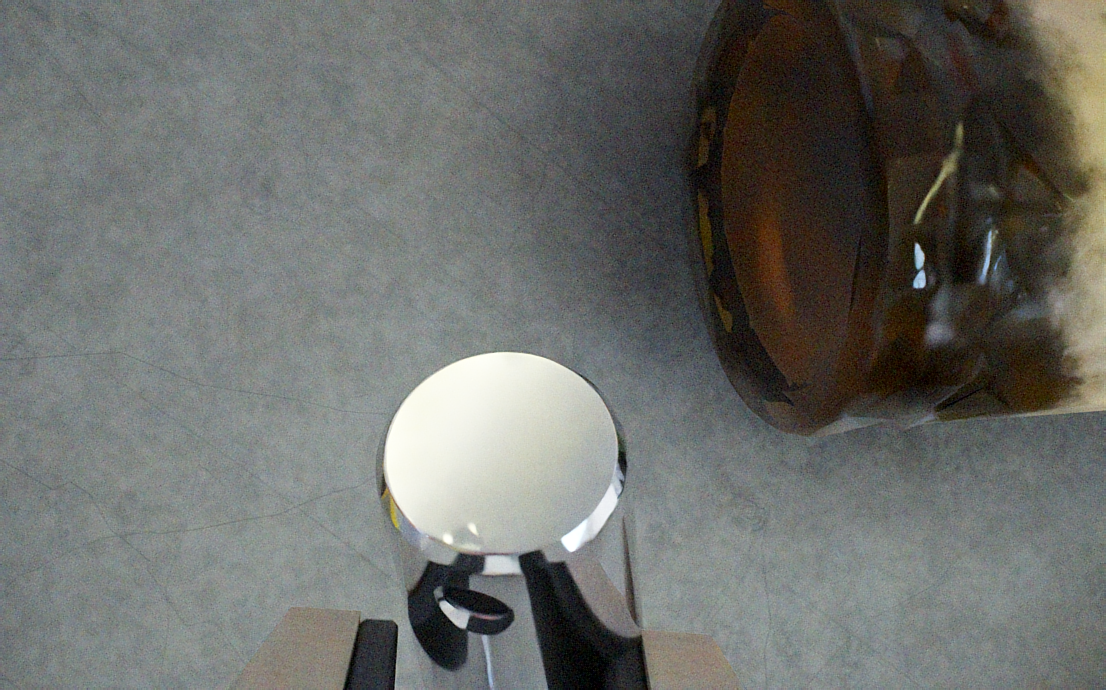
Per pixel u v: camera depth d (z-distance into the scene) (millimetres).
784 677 498
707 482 496
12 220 456
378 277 477
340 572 471
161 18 467
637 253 494
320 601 470
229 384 467
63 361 457
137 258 463
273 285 471
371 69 479
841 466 505
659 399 494
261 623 466
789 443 502
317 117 475
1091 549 522
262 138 472
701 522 495
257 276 470
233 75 471
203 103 469
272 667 130
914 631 508
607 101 494
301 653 133
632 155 495
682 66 500
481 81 486
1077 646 519
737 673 495
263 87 473
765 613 498
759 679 497
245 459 467
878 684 505
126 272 462
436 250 481
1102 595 522
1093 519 523
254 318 469
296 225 473
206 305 466
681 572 493
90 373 459
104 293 461
